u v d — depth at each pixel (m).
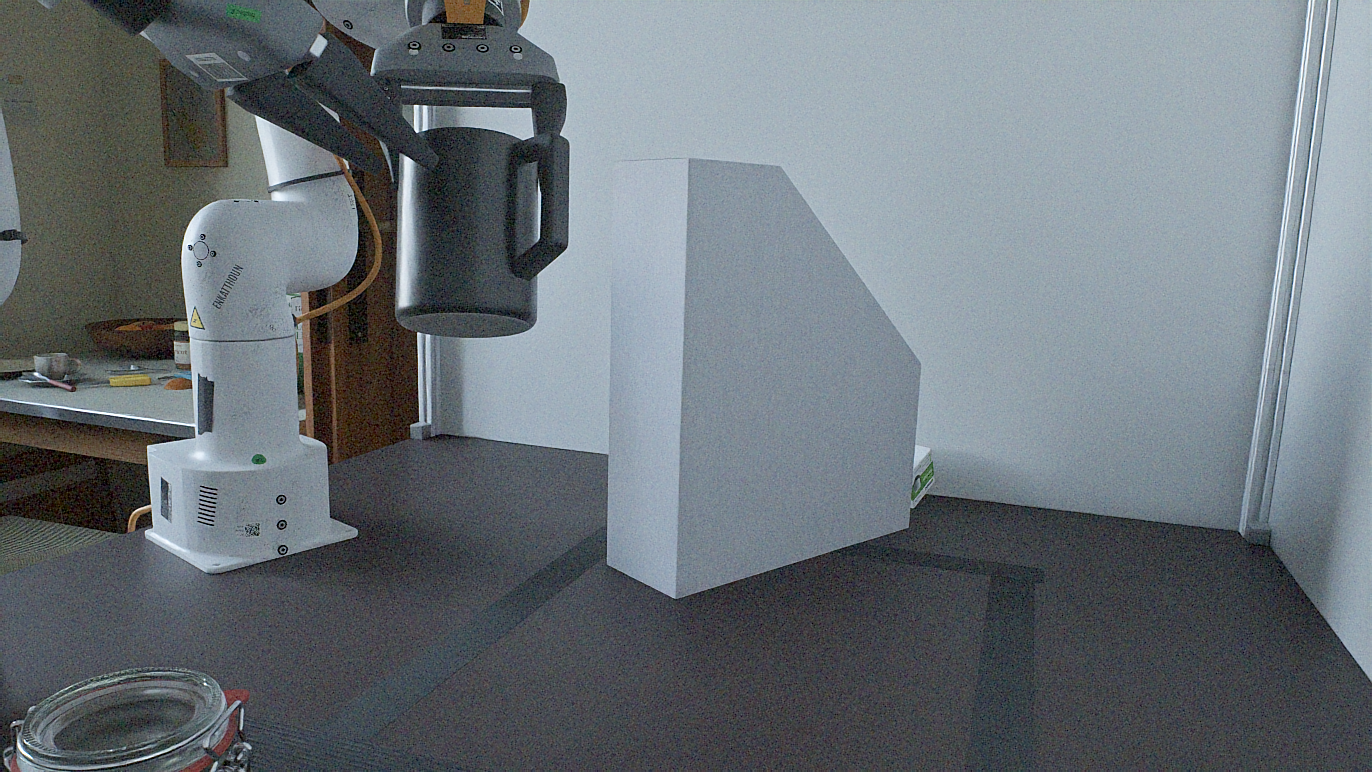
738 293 0.688
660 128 1.027
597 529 0.844
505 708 0.532
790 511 0.764
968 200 0.930
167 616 0.632
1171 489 0.907
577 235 1.081
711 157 1.013
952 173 0.931
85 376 1.946
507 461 1.066
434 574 0.726
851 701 0.552
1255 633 0.661
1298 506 0.779
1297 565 0.765
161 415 1.609
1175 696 0.567
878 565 0.777
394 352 1.399
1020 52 0.893
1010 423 0.950
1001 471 0.960
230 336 0.723
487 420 1.161
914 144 0.939
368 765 0.463
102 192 2.477
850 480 0.809
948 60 0.916
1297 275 0.825
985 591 0.727
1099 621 0.676
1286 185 0.830
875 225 0.965
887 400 0.825
